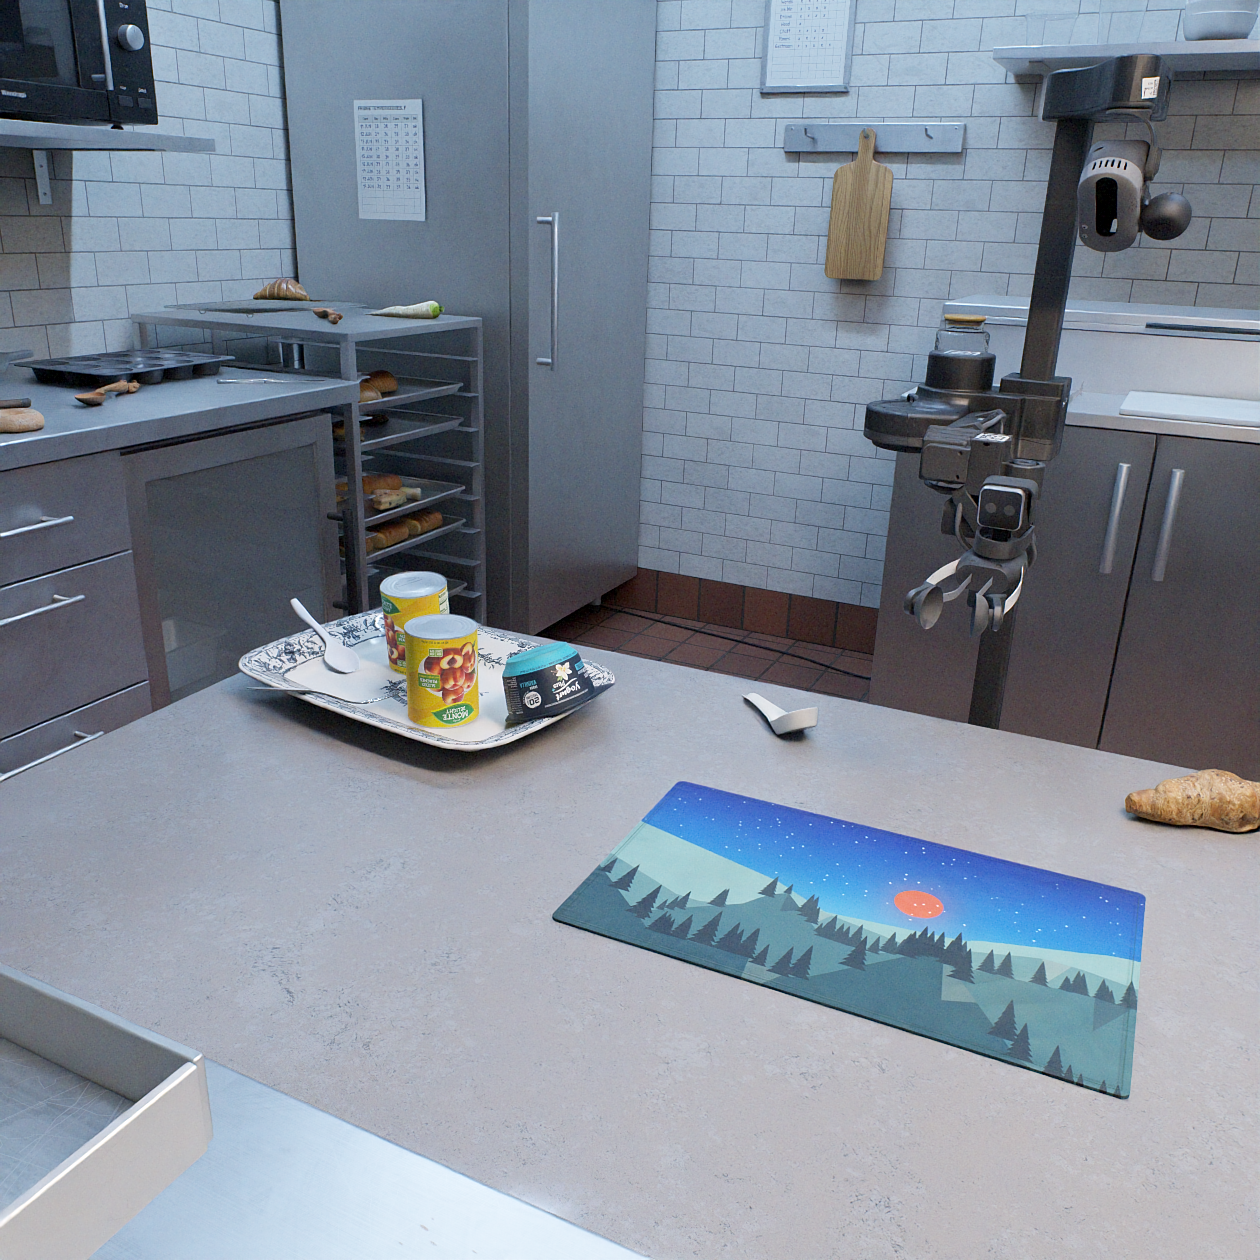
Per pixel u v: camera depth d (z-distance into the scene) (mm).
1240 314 2511
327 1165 428
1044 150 2842
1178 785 1046
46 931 848
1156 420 2200
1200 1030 781
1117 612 2351
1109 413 2245
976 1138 683
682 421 3505
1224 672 2293
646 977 818
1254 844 1021
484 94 2700
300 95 2930
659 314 3433
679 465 3554
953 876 951
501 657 1333
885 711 1275
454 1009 779
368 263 2991
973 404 1418
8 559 1718
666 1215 623
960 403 1418
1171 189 2745
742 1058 742
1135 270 2831
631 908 894
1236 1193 649
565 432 3103
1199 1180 657
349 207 2965
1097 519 2314
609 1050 745
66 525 1798
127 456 1929
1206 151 2691
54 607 1755
